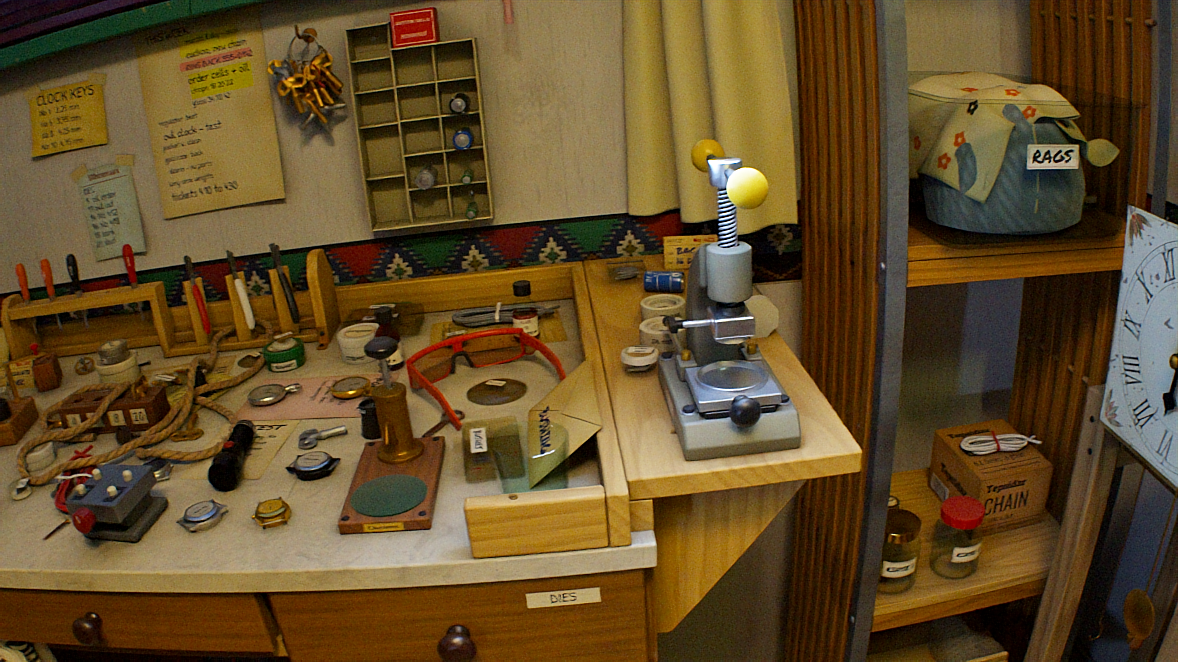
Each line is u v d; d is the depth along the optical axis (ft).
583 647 2.376
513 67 3.799
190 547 2.329
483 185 3.987
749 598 4.986
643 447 2.372
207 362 3.527
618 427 2.498
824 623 3.831
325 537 2.361
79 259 4.008
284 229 4.025
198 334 3.858
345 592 2.270
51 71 3.624
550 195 4.034
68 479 2.653
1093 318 3.301
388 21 3.685
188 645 2.348
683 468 2.245
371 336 3.564
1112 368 2.423
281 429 3.044
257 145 3.851
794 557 4.352
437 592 2.279
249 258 4.068
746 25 3.357
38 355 3.221
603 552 2.226
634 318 3.323
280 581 2.228
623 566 2.247
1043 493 3.590
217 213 3.973
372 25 3.533
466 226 4.070
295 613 2.296
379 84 3.781
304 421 3.098
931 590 3.355
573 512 2.175
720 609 5.005
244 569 2.220
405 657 2.368
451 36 3.730
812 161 3.445
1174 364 2.011
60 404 3.294
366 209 4.013
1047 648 3.068
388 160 3.918
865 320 3.026
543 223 4.083
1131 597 2.342
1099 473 2.737
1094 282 3.237
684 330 2.988
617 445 2.398
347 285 4.099
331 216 4.015
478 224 4.069
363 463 2.680
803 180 3.612
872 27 2.572
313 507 2.520
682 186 3.774
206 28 3.624
